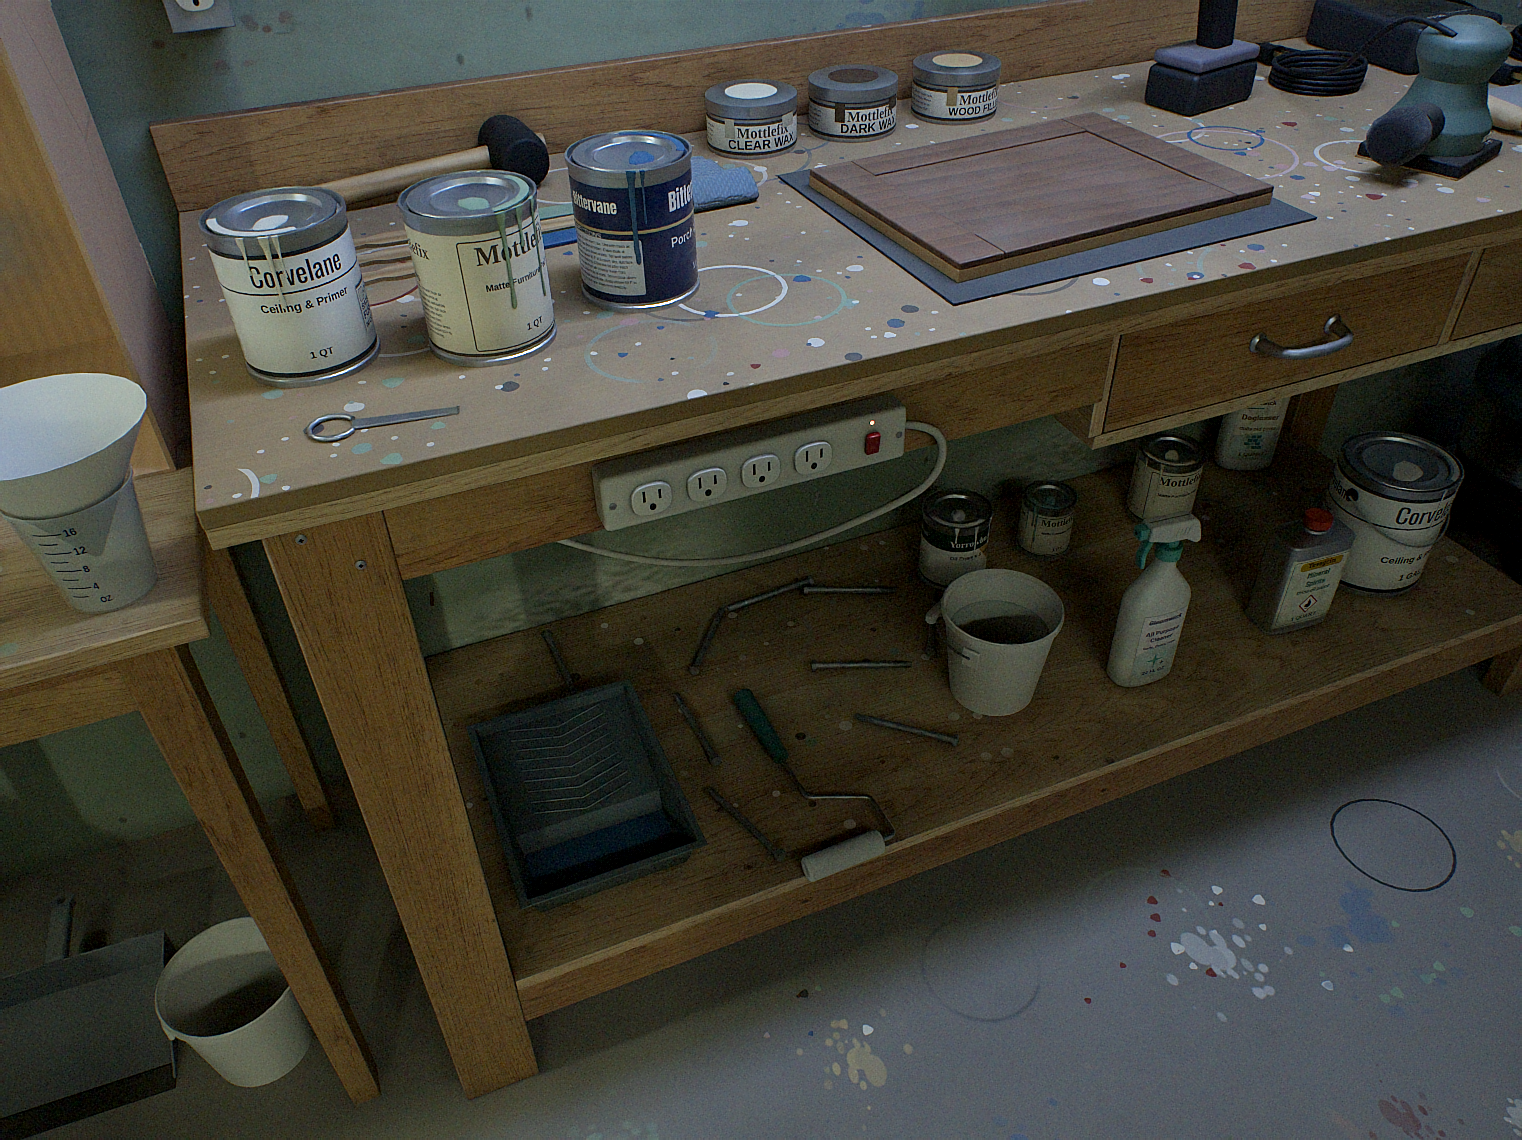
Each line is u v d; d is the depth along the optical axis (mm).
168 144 1183
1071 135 1291
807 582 1808
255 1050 1347
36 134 862
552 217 1182
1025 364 1051
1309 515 1617
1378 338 1227
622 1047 1433
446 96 1260
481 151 1242
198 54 1167
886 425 989
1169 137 1339
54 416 885
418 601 1654
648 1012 1469
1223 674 1640
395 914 1593
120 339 968
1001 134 1295
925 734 1551
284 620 1585
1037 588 1582
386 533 894
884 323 987
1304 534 1621
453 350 939
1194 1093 1371
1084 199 1142
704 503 960
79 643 868
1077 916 1566
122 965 1521
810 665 1674
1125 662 1593
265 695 1530
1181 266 1063
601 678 1663
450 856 1128
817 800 1477
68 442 889
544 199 1231
